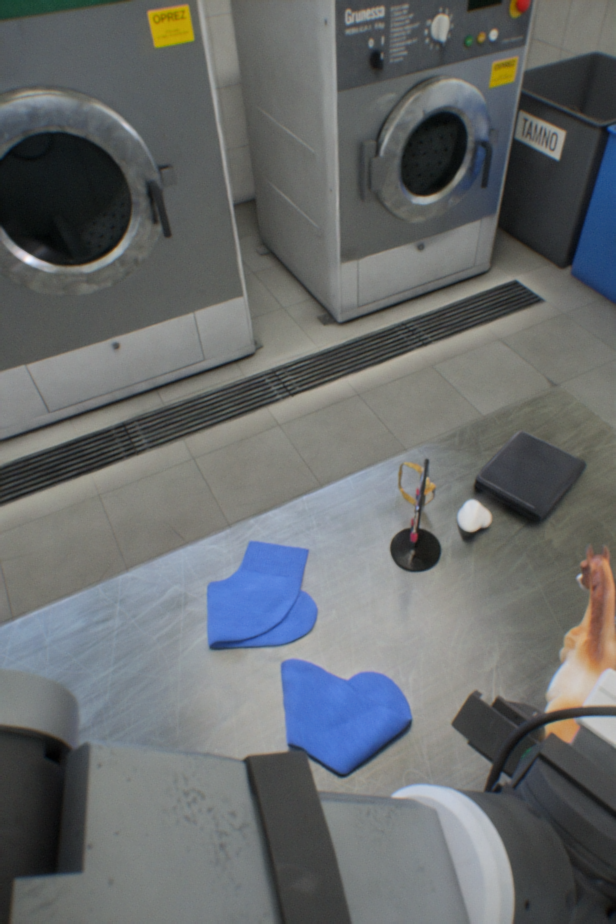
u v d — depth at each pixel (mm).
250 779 178
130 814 145
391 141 1981
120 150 1638
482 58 1997
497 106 2134
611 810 281
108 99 1594
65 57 1501
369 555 722
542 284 2569
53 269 1756
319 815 182
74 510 1886
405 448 1997
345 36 1761
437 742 583
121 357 2076
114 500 1905
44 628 678
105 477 1969
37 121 1517
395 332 2416
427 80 1957
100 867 134
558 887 232
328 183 2079
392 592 688
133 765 153
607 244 2384
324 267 2355
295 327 2451
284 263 2715
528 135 2532
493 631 653
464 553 718
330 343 2375
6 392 1971
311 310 2522
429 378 2217
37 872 138
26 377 1969
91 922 127
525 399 2124
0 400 1980
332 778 566
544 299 2500
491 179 2321
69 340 1955
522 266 2664
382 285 2401
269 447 2026
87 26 1483
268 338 2411
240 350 2285
